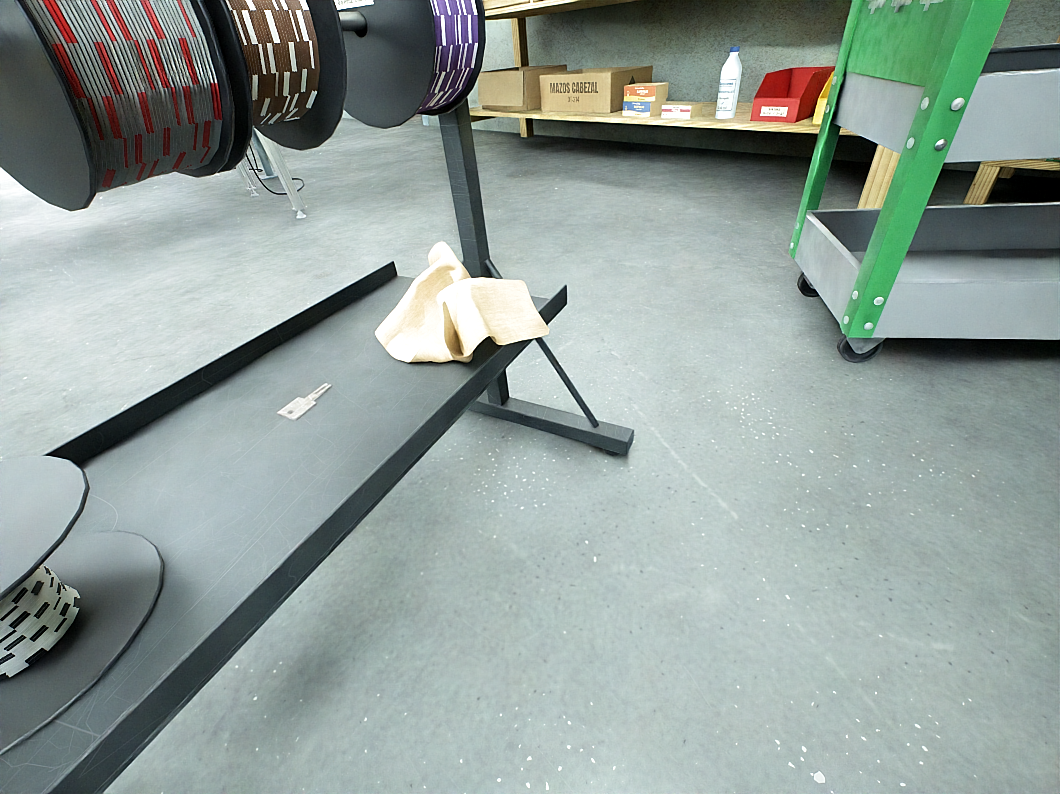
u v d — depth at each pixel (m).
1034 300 0.639
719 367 0.803
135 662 0.247
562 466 0.648
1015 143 0.540
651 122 1.747
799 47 1.763
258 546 0.300
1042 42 1.349
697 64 2.051
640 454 0.654
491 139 2.906
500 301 0.448
